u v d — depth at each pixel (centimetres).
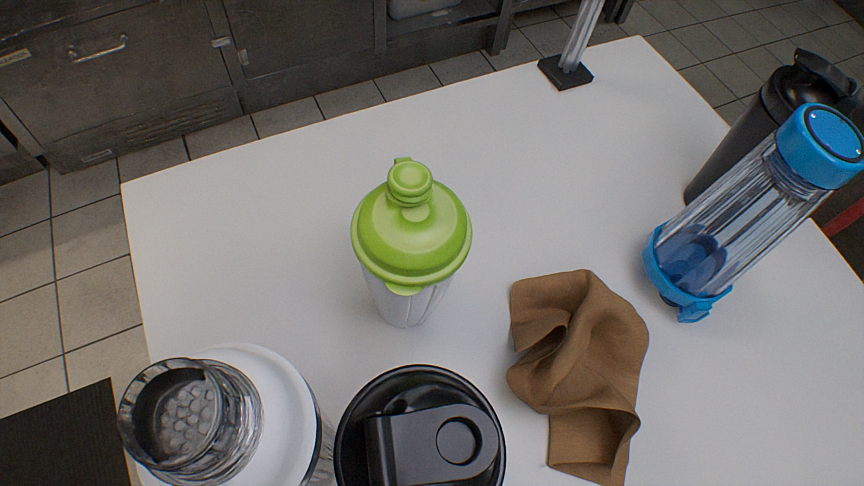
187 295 45.6
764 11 211.1
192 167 53.5
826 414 43.5
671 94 66.2
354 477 23.6
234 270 47.4
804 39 202.8
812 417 43.3
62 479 92.6
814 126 29.4
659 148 60.4
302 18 125.1
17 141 120.3
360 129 58.2
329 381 42.5
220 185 52.5
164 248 48.0
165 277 46.4
